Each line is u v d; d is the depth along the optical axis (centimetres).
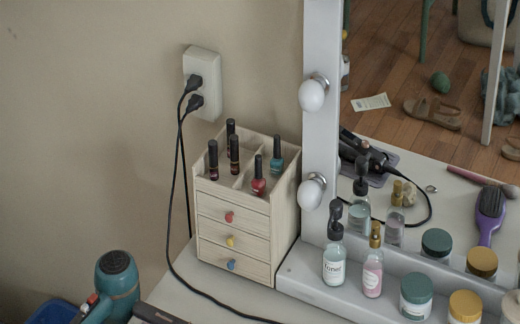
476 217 157.8
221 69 179.7
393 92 154.1
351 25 152.0
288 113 176.9
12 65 207.3
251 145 178.1
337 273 167.1
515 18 138.2
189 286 172.7
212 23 175.6
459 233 161.0
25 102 210.9
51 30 196.5
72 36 194.4
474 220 158.2
